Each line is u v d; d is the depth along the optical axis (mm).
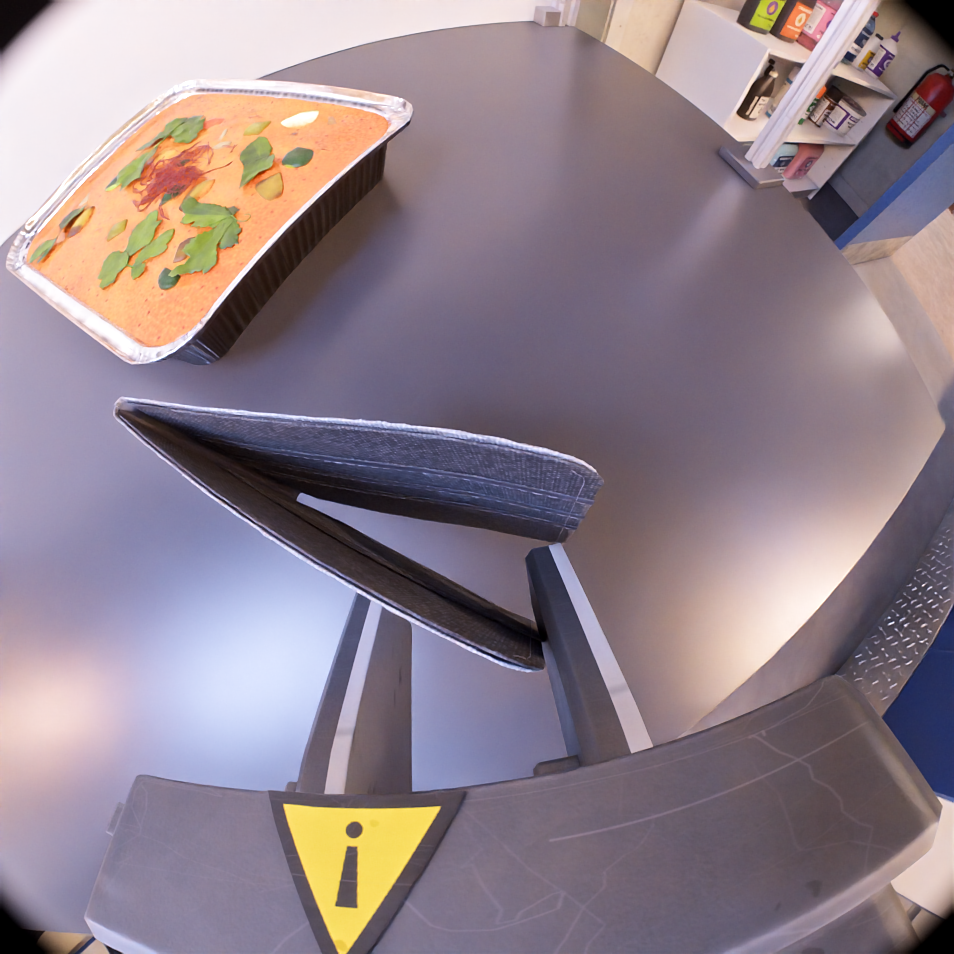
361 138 225
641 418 238
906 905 649
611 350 247
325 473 103
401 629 96
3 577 185
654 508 227
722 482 233
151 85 242
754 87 759
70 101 190
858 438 250
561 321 249
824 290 282
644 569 219
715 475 234
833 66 163
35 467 206
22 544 193
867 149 1151
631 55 753
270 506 90
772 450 240
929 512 1072
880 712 660
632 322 253
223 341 219
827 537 230
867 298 289
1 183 198
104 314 186
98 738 171
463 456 70
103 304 188
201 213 203
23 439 209
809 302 276
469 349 241
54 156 228
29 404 216
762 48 516
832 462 243
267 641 198
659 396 242
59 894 124
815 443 245
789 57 531
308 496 217
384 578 76
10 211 233
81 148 246
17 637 178
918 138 858
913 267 1421
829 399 255
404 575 92
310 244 243
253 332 236
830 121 953
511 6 344
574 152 292
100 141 257
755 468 237
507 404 235
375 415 229
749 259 279
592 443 233
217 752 181
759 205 300
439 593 89
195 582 202
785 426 245
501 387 237
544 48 349
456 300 248
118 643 188
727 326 259
